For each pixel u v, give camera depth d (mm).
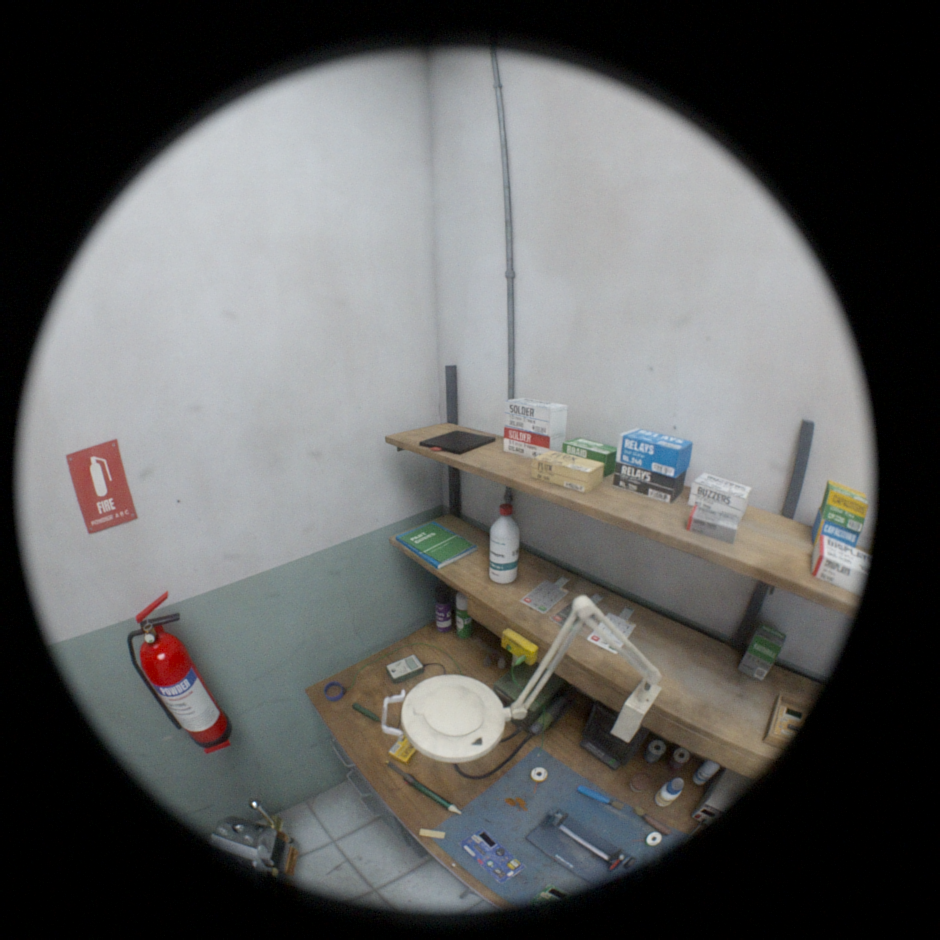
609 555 882
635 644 690
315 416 981
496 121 727
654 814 597
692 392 632
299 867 933
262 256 760
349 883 897
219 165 590
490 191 839
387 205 922
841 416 394
